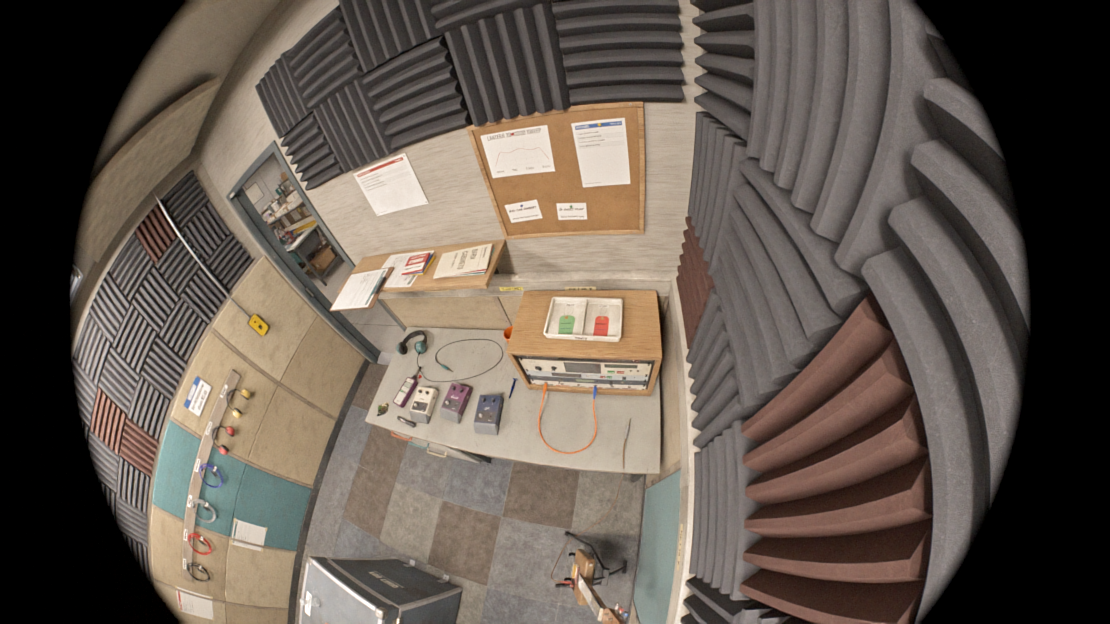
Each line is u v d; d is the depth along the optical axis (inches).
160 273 21.49
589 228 37.68
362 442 77.56
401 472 69.71
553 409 45.59
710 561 13.61
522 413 46.09
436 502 63.12
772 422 11.30
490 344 56.75
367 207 39.88
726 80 13.47
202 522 19.85
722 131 15.72
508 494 62.75
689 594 15.70
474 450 43.10
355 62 20.05
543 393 44.82
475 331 59.75
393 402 50.23
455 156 31.92
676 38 16.19
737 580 9.00
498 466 67.97
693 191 25.66
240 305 47.63
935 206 2.10
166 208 19.86
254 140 27.19
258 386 52.26
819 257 7.64
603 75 20.87
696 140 21.45
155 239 18.34
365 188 36.58
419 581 42.50
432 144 30.67
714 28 11.81
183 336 29.06
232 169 31.41
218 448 34.65
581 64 20.32
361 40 17.72
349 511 61.81
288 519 50.38
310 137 27.39
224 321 42.43
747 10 6.36
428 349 59.03
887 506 2.49
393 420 48.97
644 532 45.73
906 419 2.96
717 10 9.77
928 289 2.87
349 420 83.82
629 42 17.71
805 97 6.09
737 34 8.84
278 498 49.73
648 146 27.46
